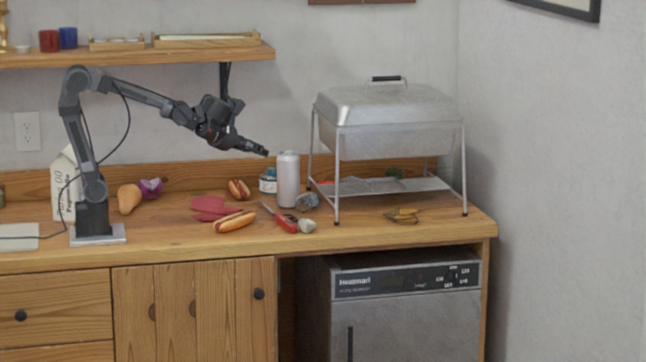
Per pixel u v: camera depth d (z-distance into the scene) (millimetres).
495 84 2964
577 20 2461
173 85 3067
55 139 3029
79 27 2961
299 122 3187
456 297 2892
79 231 2683
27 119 2991
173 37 2958
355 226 2819
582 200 2490
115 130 3063
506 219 2944
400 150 2852
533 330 2810
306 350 3167
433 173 3312
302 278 3161
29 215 2900
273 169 3094
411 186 3016
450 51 3239
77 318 2641
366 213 2931
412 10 3175
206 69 3077
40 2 2919
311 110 3186
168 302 2686
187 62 2858
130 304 2663
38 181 3028
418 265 2839
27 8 2915
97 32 2976
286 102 3161
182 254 2659
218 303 2719
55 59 2774
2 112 2974
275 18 3084
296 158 2936
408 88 2980
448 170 3345
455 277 2846
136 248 2641
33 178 3023
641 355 2238
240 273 2711
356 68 3183
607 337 2410
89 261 2607
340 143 2814
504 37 2883
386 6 3153
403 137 2842
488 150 3044
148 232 2763
